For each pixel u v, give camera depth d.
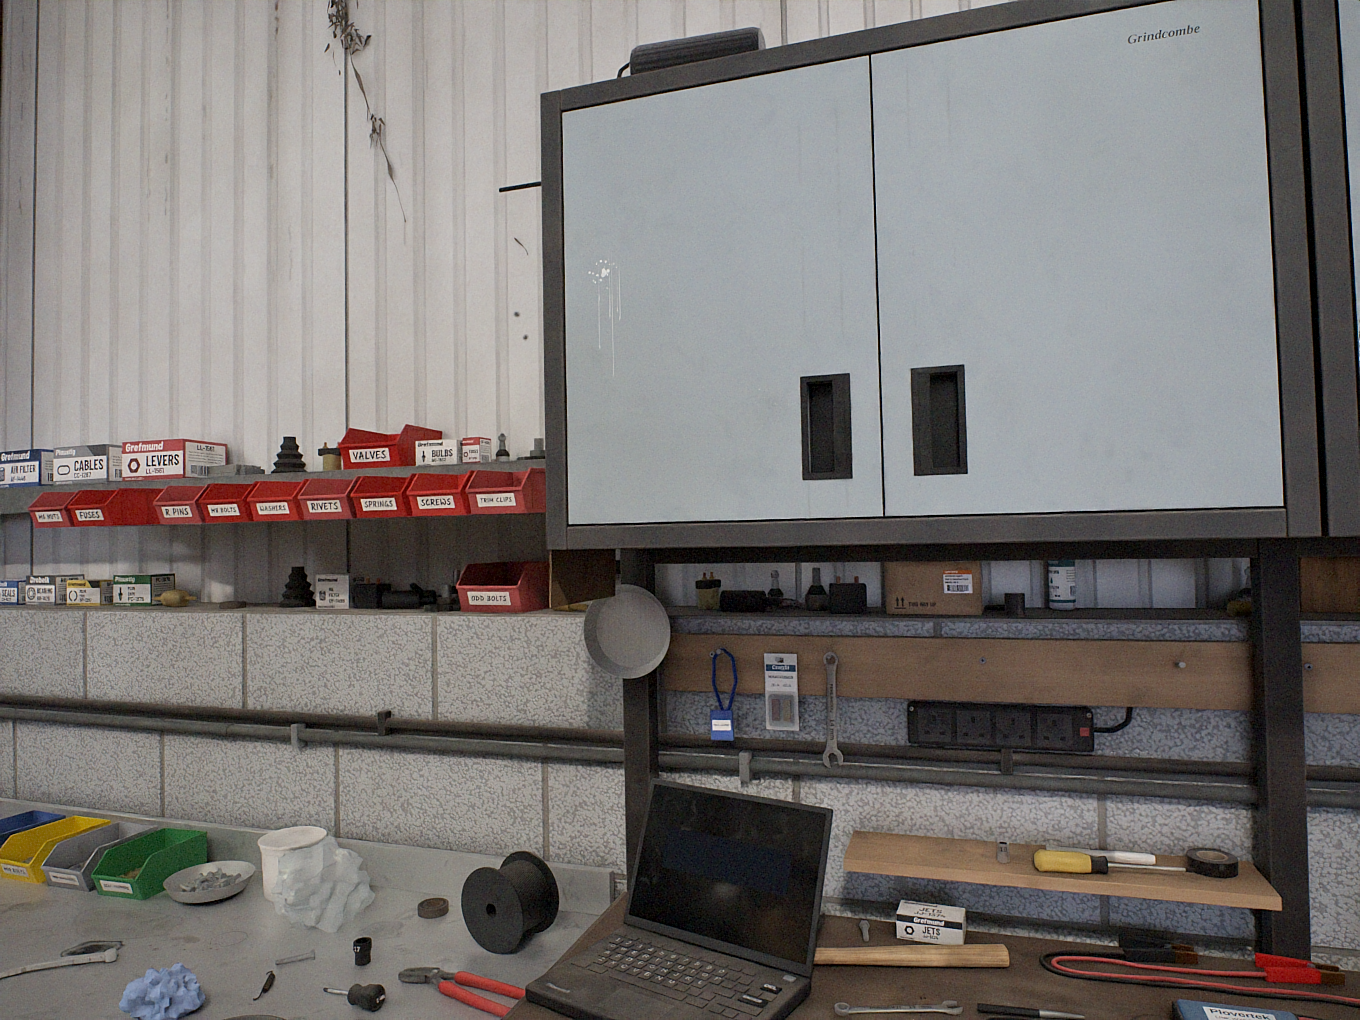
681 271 1.095
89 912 1.504
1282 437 0.889
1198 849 1.205
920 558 1.292
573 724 1.535
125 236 2.170
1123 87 0.939
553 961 1.308
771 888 1.150
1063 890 1.166
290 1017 1.161
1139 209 0.932
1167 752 1.241
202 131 2.100
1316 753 1.183
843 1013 1.034
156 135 2.145
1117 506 0.932
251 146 2.048
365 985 1.244
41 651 1.955
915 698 1.334
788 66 1.057
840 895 1.383
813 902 1.114
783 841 1.167
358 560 1.923
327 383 1.961
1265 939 1.160
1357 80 0.870
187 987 1.175
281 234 2.013
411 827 1.635
